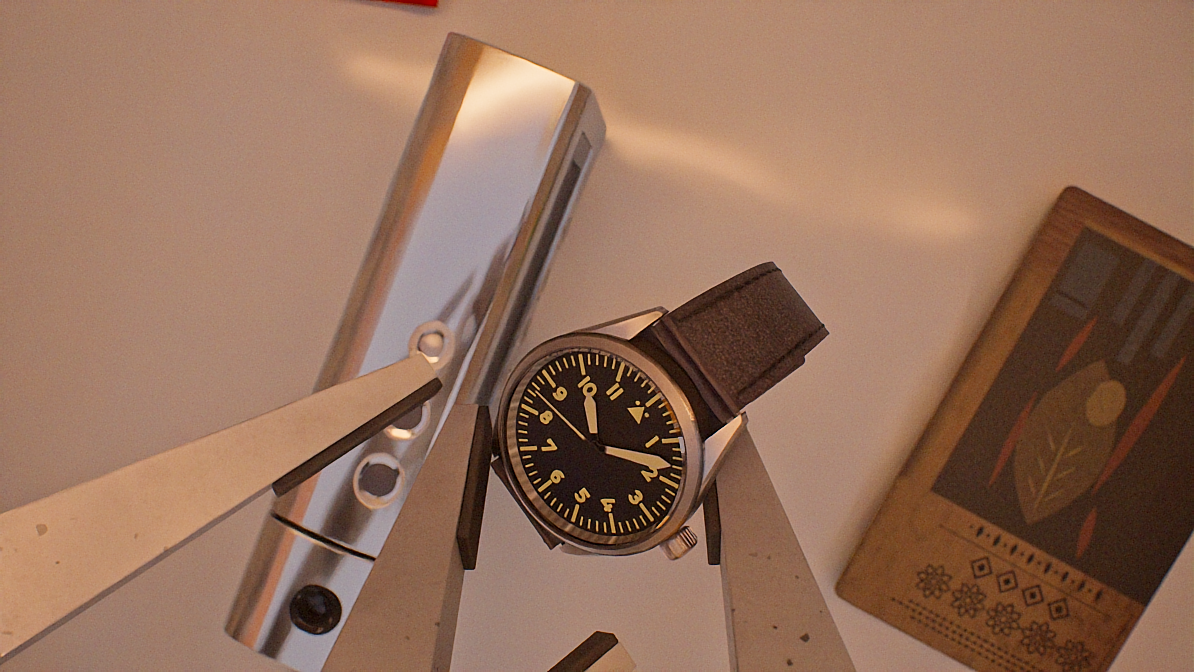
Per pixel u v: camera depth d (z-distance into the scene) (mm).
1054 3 370
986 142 375
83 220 402
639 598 397
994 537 370
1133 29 369
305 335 399
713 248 385
